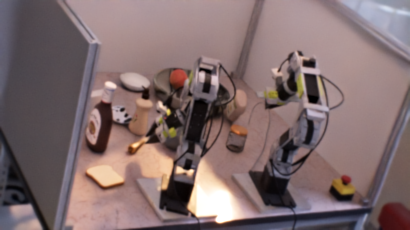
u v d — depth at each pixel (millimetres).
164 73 3378
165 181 2635
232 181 2818
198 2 3427
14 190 3689
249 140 3156
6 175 3422
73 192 2471
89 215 2384
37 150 2364
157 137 2709
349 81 3063
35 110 2382
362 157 2997
